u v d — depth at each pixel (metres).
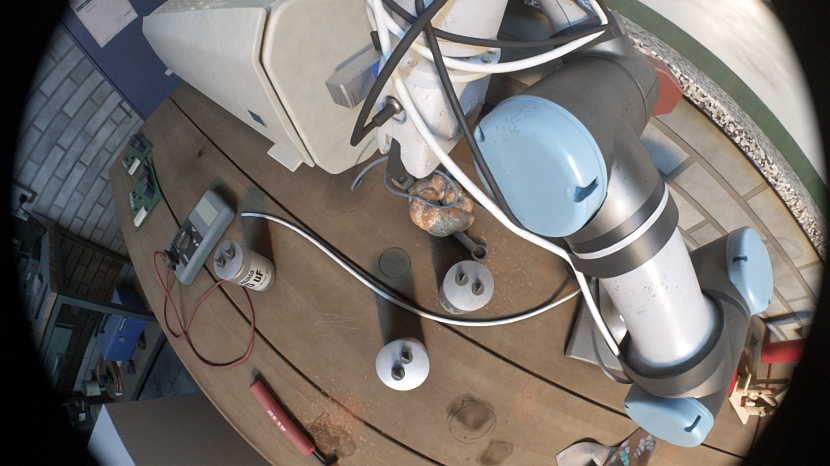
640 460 0.182
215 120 0.481
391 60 0.090
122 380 0.706
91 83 0.446
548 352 0.292
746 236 0.117
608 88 0.107
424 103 0.143
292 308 0.321
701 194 0.274
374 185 0.396
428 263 0.348
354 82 0.186
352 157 0.370
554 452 0.227
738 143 0.158
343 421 0.259
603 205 0.106
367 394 0.276
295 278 0.339
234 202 0.389
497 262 0.346
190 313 0.307
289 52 0.184
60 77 0.296
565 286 0.328
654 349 0.114
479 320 0.315
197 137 0.463
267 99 0.201
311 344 0.302
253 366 0.283
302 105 0.235
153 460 0.219
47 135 0.325
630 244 0.103
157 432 0.299
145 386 0.852
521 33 0.307
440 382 0.283
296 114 0.235
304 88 0.225
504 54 0.355
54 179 0.409
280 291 0.330
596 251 0.119
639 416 0.127
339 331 0.310
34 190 0.315
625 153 0.099
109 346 0.635
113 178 0.436
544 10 0.146
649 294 0.107
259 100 0.215
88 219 0.641
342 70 0.192
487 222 0.370
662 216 0.096
